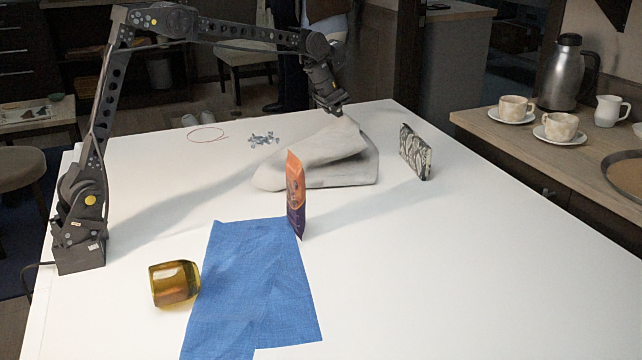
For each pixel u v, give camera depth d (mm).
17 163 2267
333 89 1347
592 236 1107
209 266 1016
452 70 3139
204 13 4600
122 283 984
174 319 894
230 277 993
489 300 928
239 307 916
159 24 955
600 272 996
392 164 1439
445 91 3189
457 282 974
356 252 1065
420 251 1066
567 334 851
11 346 1893
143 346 839
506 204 1233
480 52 3163
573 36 1554
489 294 942
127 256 1063
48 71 3862
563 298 930
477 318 887
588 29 1675
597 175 1260
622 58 1582
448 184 1329
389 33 2881
